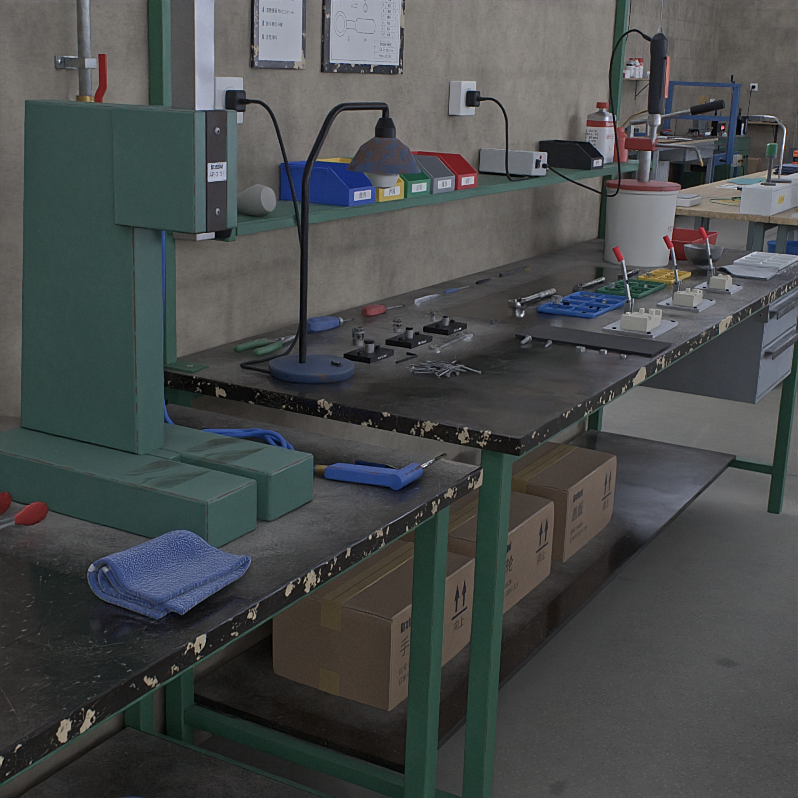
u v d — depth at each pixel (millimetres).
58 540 1557
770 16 14612
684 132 14310
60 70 1953
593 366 2367
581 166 3593
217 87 2248
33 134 1644
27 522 1594
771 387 3712
